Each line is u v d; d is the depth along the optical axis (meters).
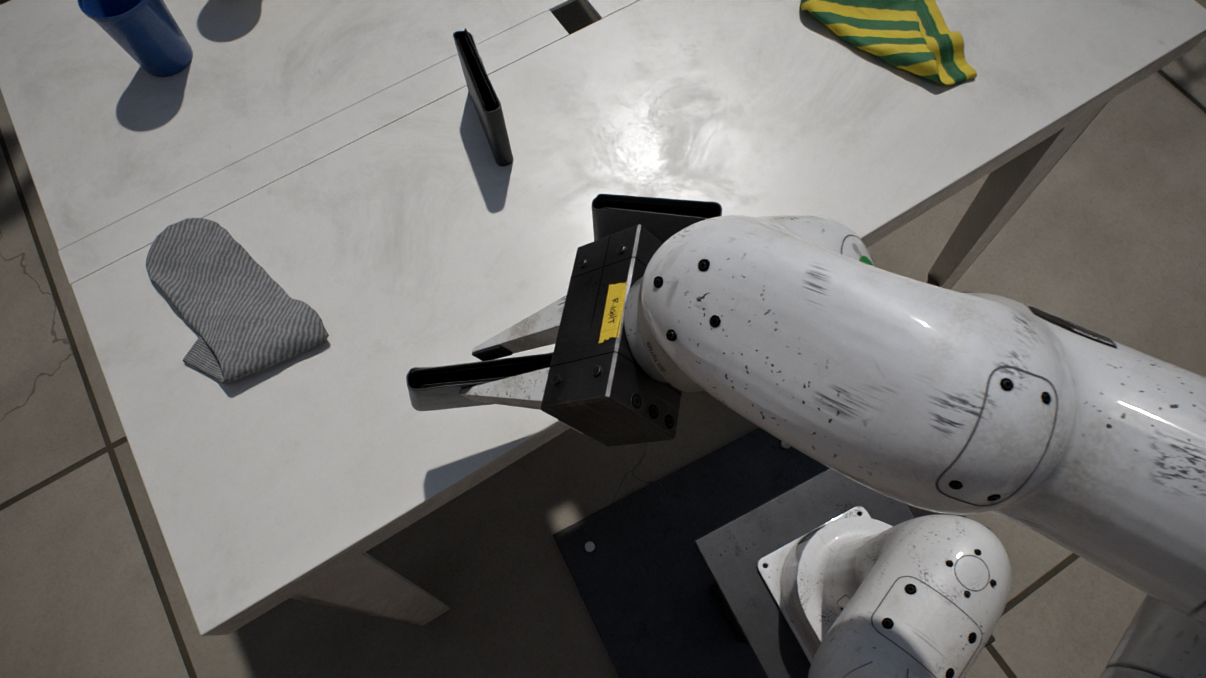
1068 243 1.470
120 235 0.714
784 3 0.801
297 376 0.653
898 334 0.239
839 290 0.253
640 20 0.798
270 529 0.603
